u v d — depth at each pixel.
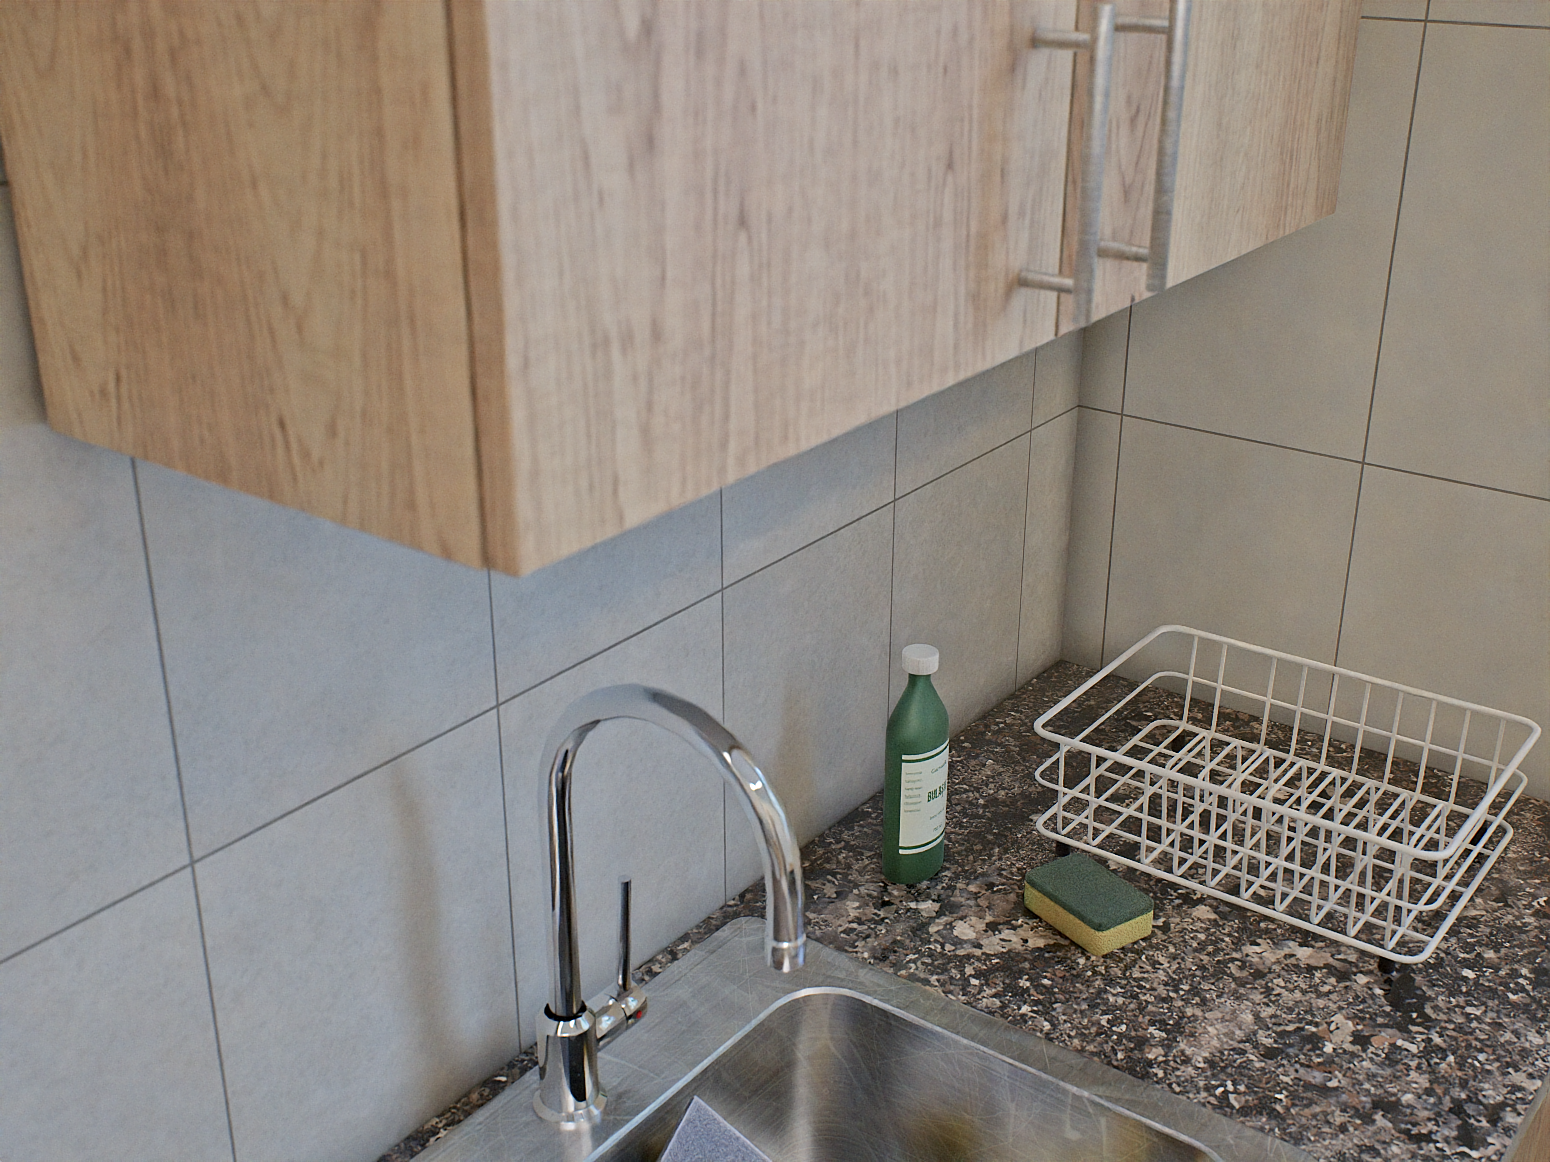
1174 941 1.467
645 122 0.707
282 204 0.723
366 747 1.130
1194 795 1.686
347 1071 1.188
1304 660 1.671
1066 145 0.995
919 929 1.482
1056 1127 1.311
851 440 1.510
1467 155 1.543
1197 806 1.528
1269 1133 1.253
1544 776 1.676
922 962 1.439
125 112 0.766
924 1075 1.376
